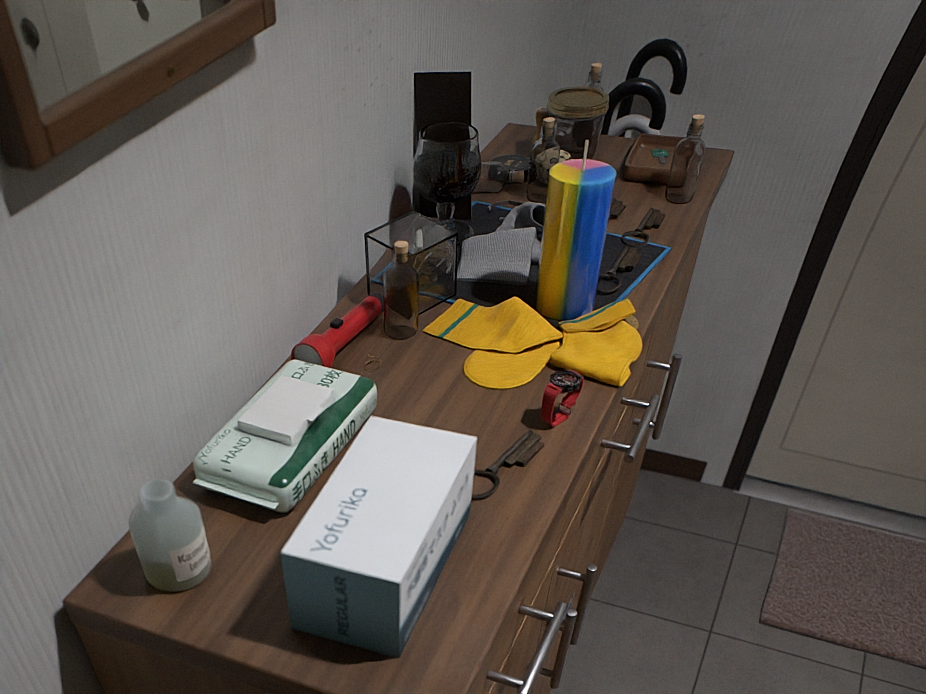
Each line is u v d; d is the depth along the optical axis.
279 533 0.805
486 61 1.285
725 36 1.520
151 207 0.721
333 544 0.665
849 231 1.684
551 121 1.152
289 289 0.972
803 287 1.734
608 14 1.561
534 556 0.776
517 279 1.074
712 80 1.564
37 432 0.684
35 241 0.621
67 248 0.651
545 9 1.451
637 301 1.045
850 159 1.561
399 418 0.912
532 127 1.407
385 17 0.974
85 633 0.791
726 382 1.945
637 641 1.831
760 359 1.876
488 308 1.031
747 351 1.876
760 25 1.497
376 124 1.034
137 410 0.790
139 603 0.753
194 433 0.887
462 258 1.111
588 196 0.907
